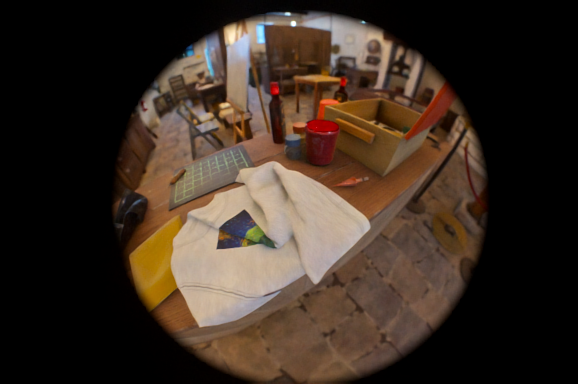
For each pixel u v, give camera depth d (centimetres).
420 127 23.5
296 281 29.5
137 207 23.8
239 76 92.5
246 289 18.7
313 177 34.3
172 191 31.7
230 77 114.9
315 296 86.8
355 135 33.5
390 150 29.4
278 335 71.4
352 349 64.4
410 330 66.4
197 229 24.9
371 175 34.9
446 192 145.9
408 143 31.7
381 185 32.6
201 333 22.5
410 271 92.9
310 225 22.9
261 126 256.1
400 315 74.2
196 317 15.4
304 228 22.9
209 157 40.8
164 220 26.4
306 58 391.8
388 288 87.1
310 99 385.6
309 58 395.9
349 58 492.9
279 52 341.7
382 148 30.8
